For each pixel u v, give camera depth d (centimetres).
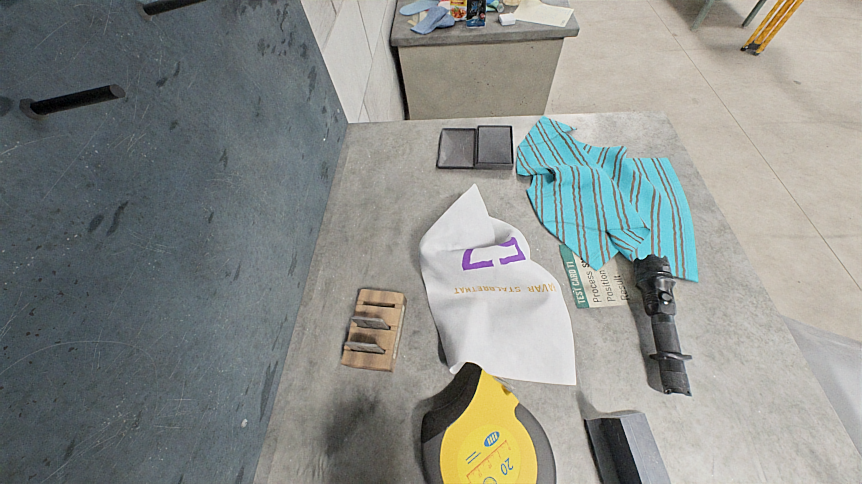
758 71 210.3
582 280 43.5
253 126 34.5
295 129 43.4
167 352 23.9
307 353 40.4
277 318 38.3
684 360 34.7
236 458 31.0
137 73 22.1
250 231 33.7
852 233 143.4
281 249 39.5
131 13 21.7
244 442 32.2
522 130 60.5
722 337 38.7
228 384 30.1
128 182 21.3
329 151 54.7
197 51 27.2
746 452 32.6
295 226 42.9
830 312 125.5
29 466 16.2
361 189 54.8
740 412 34.5
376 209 52.2
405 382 37.9
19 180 16.0
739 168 167.1
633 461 28.3
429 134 61.4
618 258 45.0
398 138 61.3
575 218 48.6
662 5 265.0
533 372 36.1
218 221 29.2
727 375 36.4
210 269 28.2
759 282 42.1
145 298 22.3
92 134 19.3
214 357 28.5
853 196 153.9
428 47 114.6
